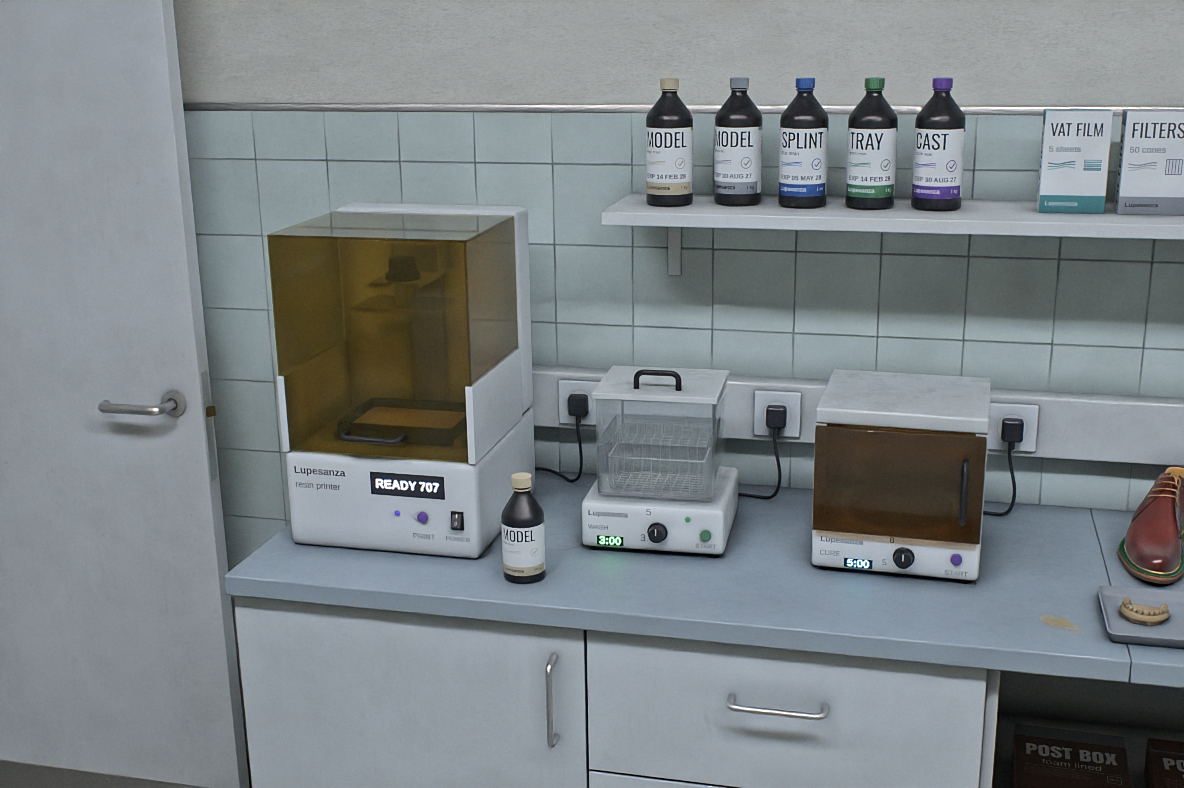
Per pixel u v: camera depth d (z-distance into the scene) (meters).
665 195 2.298
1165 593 2.062
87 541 2.780
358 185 2.610
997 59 2.274
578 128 2.476
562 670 2.132
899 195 2.371
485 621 2.141
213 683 2.802
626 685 2.112
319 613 2.212
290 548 2.318
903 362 2.450
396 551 2.287
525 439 2.472
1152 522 2.180
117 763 2.922
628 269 2.526
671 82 2.269
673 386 2.256
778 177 2.413
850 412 2.104
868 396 2.173
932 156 2.194
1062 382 2.392
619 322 2.559
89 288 2.615
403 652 2.194
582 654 2.115
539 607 2.088
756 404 2.480
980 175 2.329
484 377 2.225
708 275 2.492
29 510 2.794
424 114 2.539
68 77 2.502
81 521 2.770
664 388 2.246
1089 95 2.255
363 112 2.567
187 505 2.697
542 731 2.171
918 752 2.024
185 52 2.623
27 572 2.839
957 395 2.172
